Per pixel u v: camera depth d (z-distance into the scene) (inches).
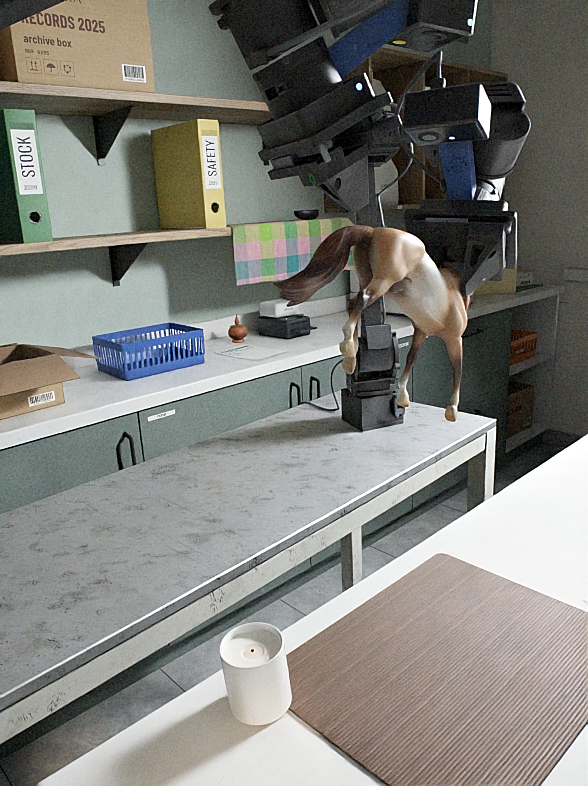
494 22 126.97
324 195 102.84
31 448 58.49
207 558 31.68
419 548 32.50
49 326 76.08
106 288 80.31
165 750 20.88
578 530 33.34
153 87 68.02
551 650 24.43
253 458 44.13
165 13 79.04
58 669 24.54
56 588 29.66
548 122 123.93
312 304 105.11
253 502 37.51
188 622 29.29
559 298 130.78
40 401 62.14
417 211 23.81
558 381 135.17
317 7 16.33
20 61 58.56
